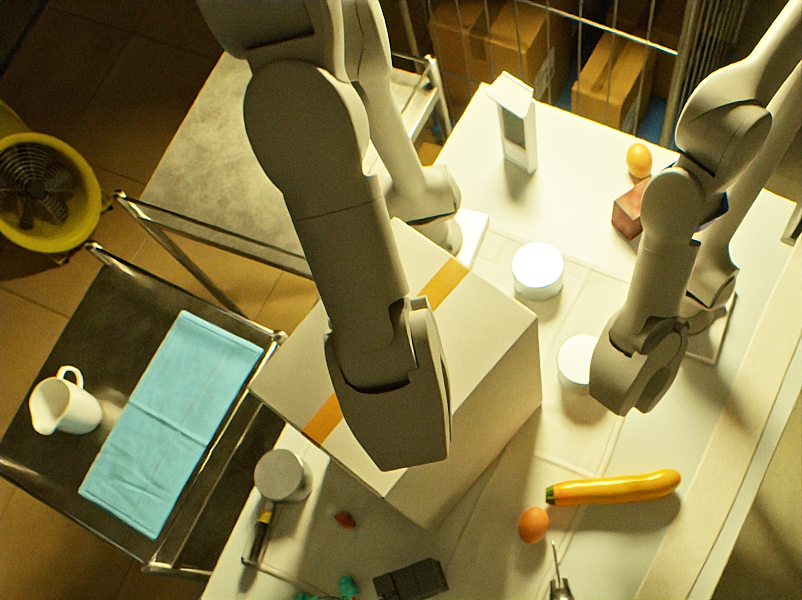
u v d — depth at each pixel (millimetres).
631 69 1349
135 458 872
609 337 648
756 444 835
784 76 434
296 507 856
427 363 397
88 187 1693
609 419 845
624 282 858
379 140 561
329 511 853
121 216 1836
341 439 598
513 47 1295
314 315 605
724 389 843
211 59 1864
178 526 863
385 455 443
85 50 1892
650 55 1361
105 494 871
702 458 837
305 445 861
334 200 315
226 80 912
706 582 827
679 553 830
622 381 638
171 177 904
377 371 396
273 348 834
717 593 1678
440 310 601
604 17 1613
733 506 832
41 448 882
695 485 835
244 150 901
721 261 694
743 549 1682
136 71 1875
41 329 1822
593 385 678
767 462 834
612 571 833
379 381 405
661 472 798
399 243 606
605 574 833
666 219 512
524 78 1367
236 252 897
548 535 838
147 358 883
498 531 841
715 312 834
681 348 632
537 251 818
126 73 1876
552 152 878
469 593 838
